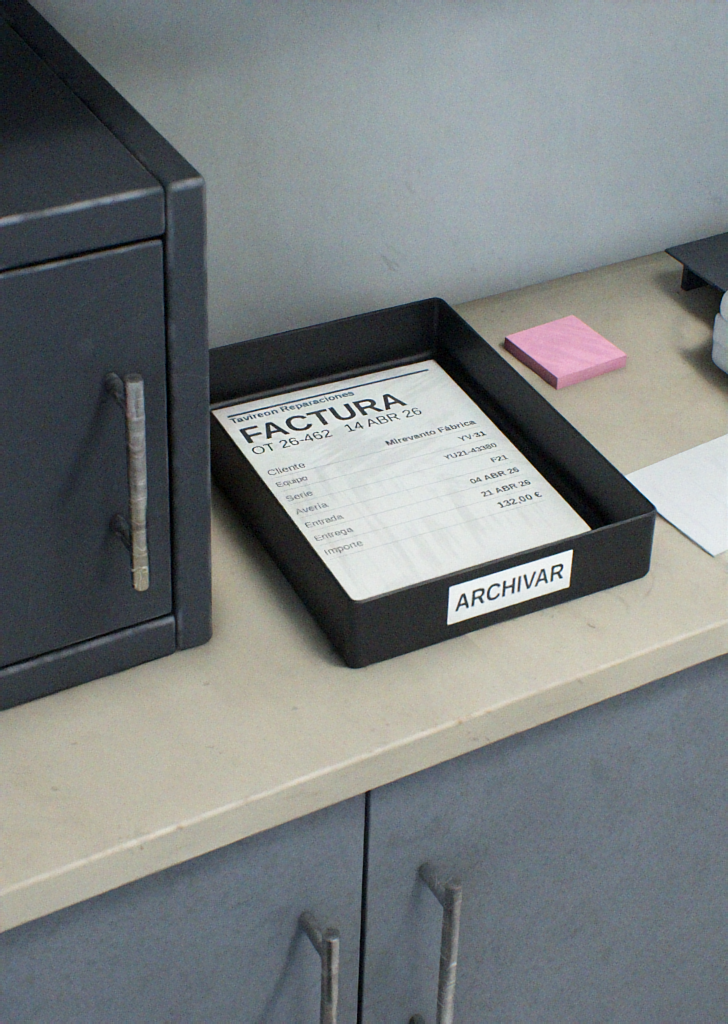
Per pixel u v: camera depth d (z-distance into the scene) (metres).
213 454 1.375
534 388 1.409
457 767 1.210
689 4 1.616
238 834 1.118
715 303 1.644
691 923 1.432
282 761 1.137
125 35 1.357
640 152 1.663
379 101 1.496
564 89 1.587
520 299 1.638
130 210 1.052
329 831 1.174
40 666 1.163
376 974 1.262
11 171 1.064
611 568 1.282
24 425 1.080
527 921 1.323
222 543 1.321
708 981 1.482
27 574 1.128
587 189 1.650
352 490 1.367
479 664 1.221
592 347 1.550
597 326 1.602
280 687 1.194
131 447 1.074
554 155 1.614
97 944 1.114
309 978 1.228
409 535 1.323
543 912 1.328
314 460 1.398
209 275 1.486
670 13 1.610
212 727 1.161
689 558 1.327
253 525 1.324
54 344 1.066
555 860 1.308
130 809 1.099
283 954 1.204
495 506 1.357
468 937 1.297
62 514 1.122
